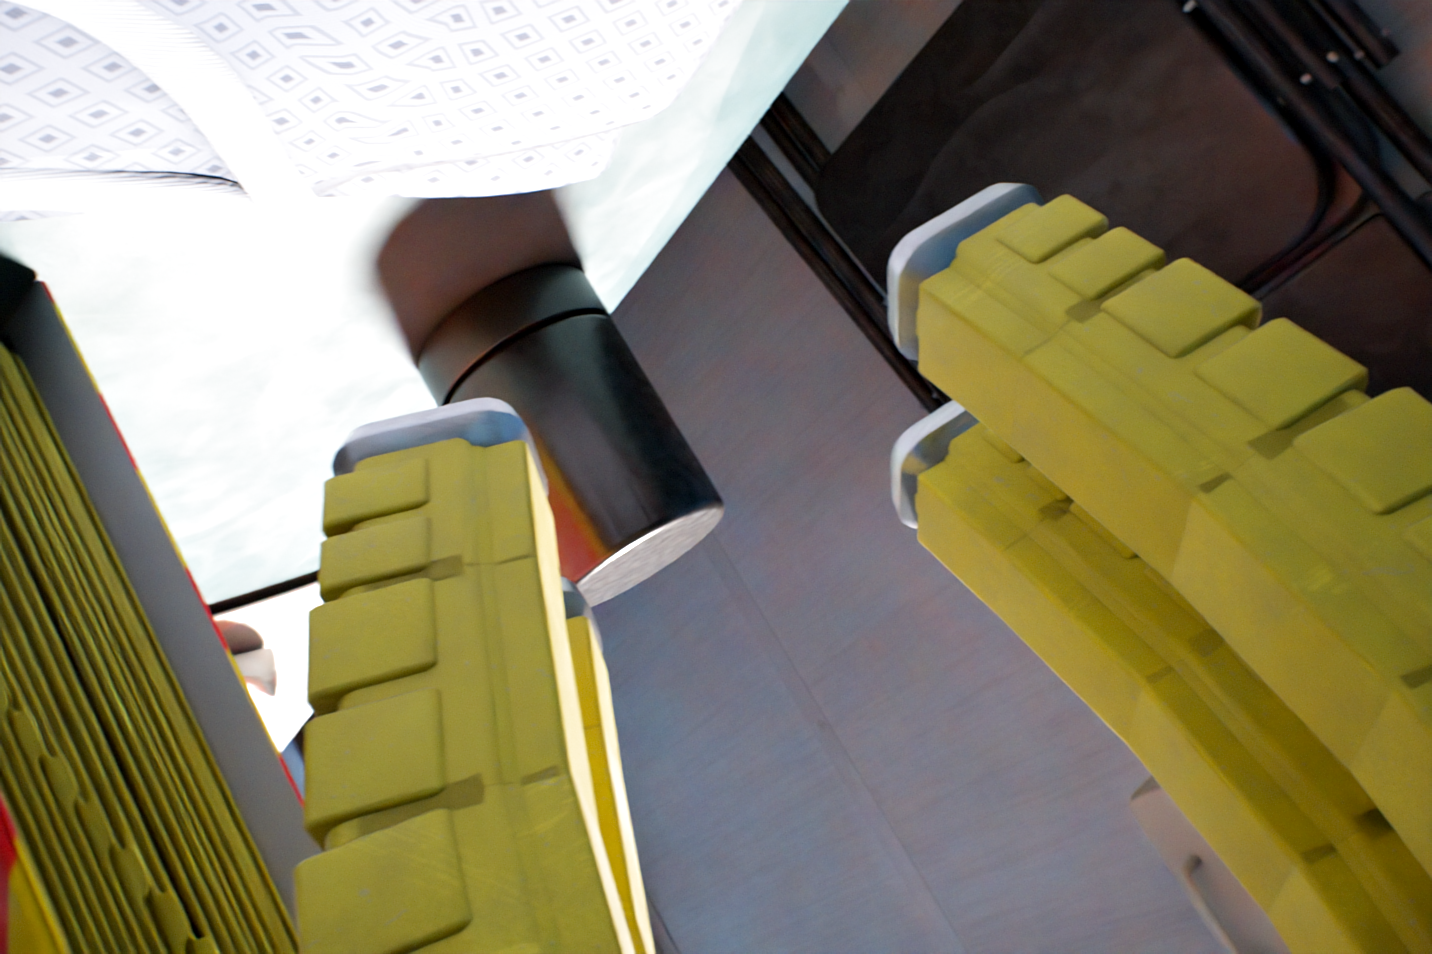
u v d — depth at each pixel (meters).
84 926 0.205
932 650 1.491
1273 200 1.023
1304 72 1.012
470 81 0.254
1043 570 0.133
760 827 1.791
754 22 0.342
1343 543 0.094
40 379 0.269
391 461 0.115
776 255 1.513
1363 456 0.098
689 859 1.927
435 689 0.097
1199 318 0.111
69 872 0.206
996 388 0.120
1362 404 0.103
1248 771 0.115
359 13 0.223
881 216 1.246
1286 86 0.982
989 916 1.528
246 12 0.214
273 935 0.224
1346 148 0.974
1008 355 0.115
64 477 0.252
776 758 1.730
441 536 0.108
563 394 0.379
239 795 0.245
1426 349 0.995
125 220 0.267
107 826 0.209
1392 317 1.000
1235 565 0.099
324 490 0.113
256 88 0.232
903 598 1.503
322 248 0.319
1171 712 0.120
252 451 0.400
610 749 0.131
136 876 0.209
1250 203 1.034
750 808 1.796
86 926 0.204
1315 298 1.029
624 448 0.376
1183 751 0.120
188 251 0.288
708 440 1.673
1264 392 0.104
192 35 0.214
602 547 0.368
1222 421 0.104
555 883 0.086
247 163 0.249
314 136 0.252
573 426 0.376
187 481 0.393
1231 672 0.121
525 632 0.101
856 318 1.306
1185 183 1.059
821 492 1.555
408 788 0.091
